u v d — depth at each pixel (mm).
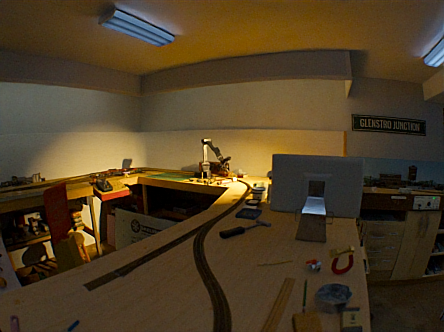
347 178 901
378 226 1772
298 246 907
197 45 1756
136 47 1663
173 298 551
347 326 362
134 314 449
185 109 3284
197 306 524
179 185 2459
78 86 1755
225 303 537
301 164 989
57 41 1159
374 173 2272
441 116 1781
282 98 2689
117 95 3151
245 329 433
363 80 2234
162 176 2767
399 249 1668
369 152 2293
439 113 1792
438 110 1795
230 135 2993
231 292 599
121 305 474
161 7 1082
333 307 450
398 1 694
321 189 946
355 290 533
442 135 1800
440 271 1410
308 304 513
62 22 931
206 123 3153
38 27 853
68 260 793
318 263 709
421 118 1935
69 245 806
